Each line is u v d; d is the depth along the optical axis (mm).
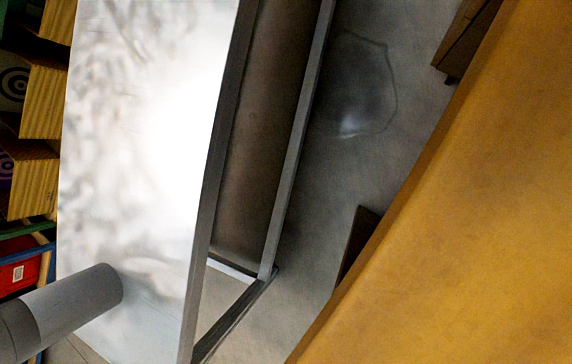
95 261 476
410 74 786
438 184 91
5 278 1299
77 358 1647
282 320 1018
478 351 89
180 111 368
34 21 1079
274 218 841
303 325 986
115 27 407
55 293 361
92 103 441
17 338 296
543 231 79
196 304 442
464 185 87
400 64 794
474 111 84
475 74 90
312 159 923
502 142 82
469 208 87
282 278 1002
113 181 434
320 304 954
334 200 906
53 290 364
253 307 1062
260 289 829
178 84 366
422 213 93
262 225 1013
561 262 78
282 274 1000
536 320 81
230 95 373
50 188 1287
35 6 1055
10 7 990
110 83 420
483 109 83
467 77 101
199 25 346
